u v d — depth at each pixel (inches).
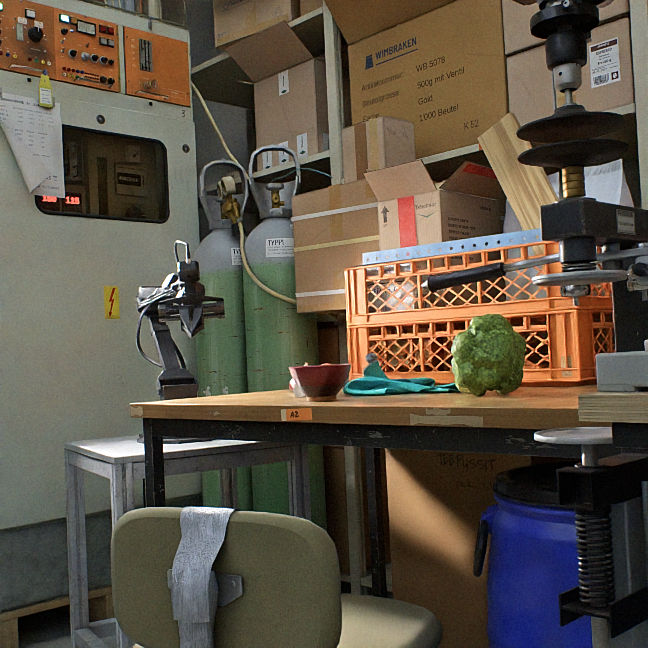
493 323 57.86
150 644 46.21
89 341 103.35
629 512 35.45
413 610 53.34
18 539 96.68
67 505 87.81
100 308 104.63
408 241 80.65
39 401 98.52
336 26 106.88
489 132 77.29
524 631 47.68
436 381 73.32
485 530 51.64
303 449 81.21
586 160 34.95
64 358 100.97
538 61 85.04
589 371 65.61
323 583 41.79
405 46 97.69
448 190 79.43
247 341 103.70
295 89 113.36
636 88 77.43
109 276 105.74
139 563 46.72
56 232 101.19
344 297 92.29
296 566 42.25
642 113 77.04
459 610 79.88
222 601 43.67
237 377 107.65
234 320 107.88
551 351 66.07
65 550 100.51
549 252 66.17
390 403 54.88
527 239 69.79
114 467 72.18
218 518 43.96
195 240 115.08
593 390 58.55
